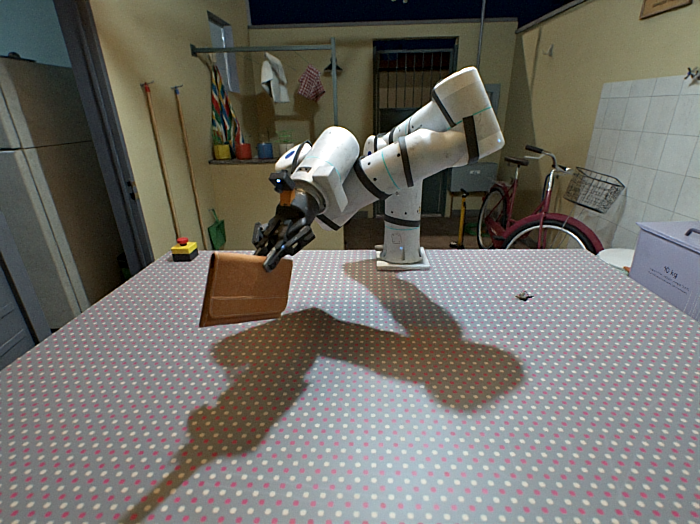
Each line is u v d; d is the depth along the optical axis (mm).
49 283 2276
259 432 627
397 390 713
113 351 850
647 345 828
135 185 1999
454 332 892
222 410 675
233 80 3691
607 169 2528
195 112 2729
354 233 4258
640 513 490
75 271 2371
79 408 687
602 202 2427
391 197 1192
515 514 492
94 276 2538
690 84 1883
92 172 2530
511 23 3953
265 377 756
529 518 487
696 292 1276
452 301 1034
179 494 528
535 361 785
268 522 489
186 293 1115
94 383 750
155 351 847
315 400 693
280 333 904
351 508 504
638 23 2235
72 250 2349
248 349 846
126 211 2029
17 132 1987
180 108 2435
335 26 3984
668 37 2018
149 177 2131
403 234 1221
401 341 862
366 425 636
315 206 701
